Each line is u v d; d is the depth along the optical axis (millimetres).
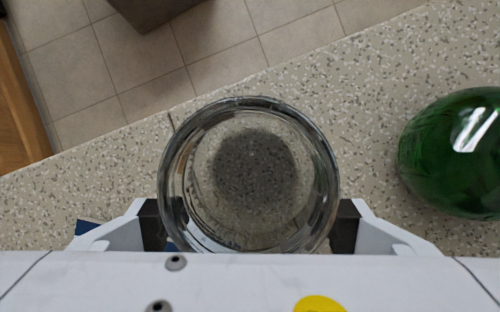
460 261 78
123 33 1179
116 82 1188
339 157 230
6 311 67
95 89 1198
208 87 1152
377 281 72
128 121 1189
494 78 217
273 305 66
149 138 244
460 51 219
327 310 65
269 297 68
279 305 66
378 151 227
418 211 225
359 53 226
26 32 1219
